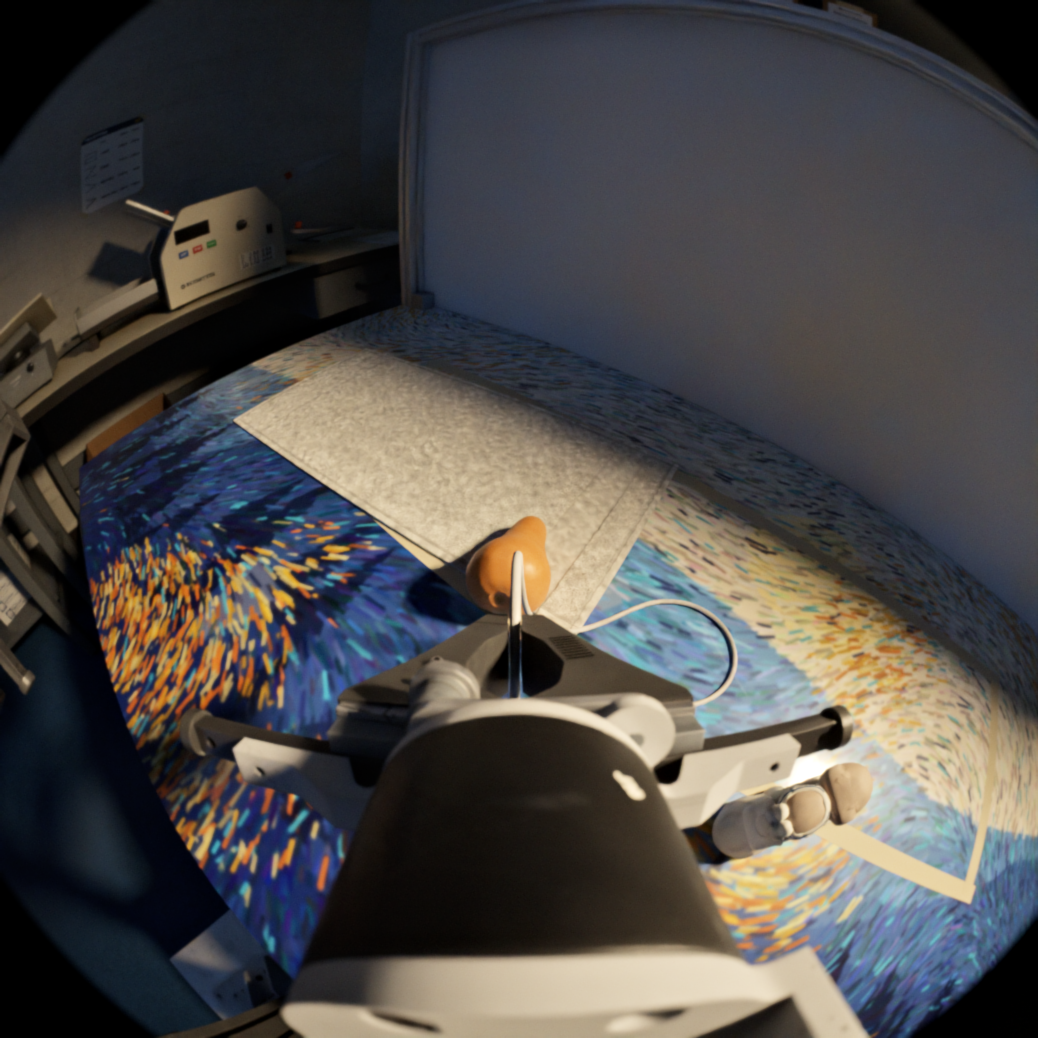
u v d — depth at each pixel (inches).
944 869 6.08
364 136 53.70
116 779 25.34
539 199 23.99
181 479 17.65
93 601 11.72
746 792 10.14
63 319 29.62
